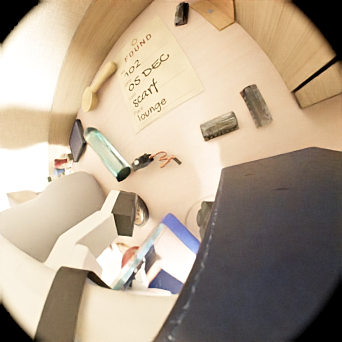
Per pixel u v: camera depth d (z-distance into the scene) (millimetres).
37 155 259
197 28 76
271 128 75
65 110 197
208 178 117
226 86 86
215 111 98
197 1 59
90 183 208
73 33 81
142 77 124
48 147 256
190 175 127
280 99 64
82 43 99
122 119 158
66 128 249
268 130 77
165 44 97
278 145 75
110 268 950
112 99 160
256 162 81
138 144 153
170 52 98
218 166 109
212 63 84
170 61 102
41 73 99
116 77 146
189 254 120
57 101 162
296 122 61
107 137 185
